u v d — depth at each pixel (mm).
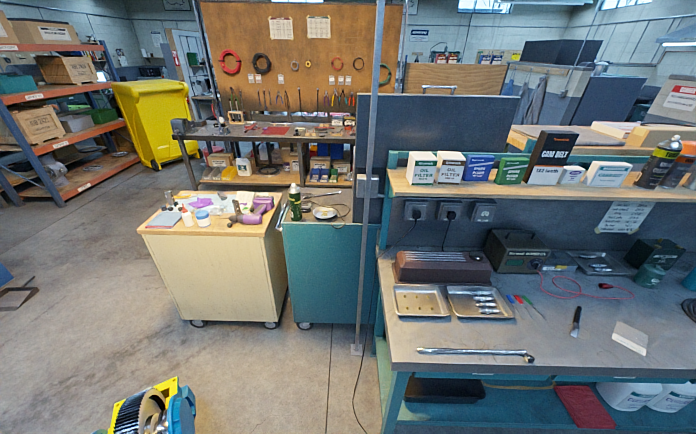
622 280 1247
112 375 1715
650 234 1368
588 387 1473
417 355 924
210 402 1594
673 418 1372
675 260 1273
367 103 1099
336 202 1662
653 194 1002
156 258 1587
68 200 3618
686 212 1297
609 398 1409
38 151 3172
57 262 2591
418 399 1378
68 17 6469
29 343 1888
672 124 1415
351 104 3854
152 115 4150
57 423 1493
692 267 1332
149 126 4165
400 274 1191
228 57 3518
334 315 1839
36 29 3208
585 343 973
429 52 8577
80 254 2695
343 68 3564
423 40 8408
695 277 1178
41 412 1537
